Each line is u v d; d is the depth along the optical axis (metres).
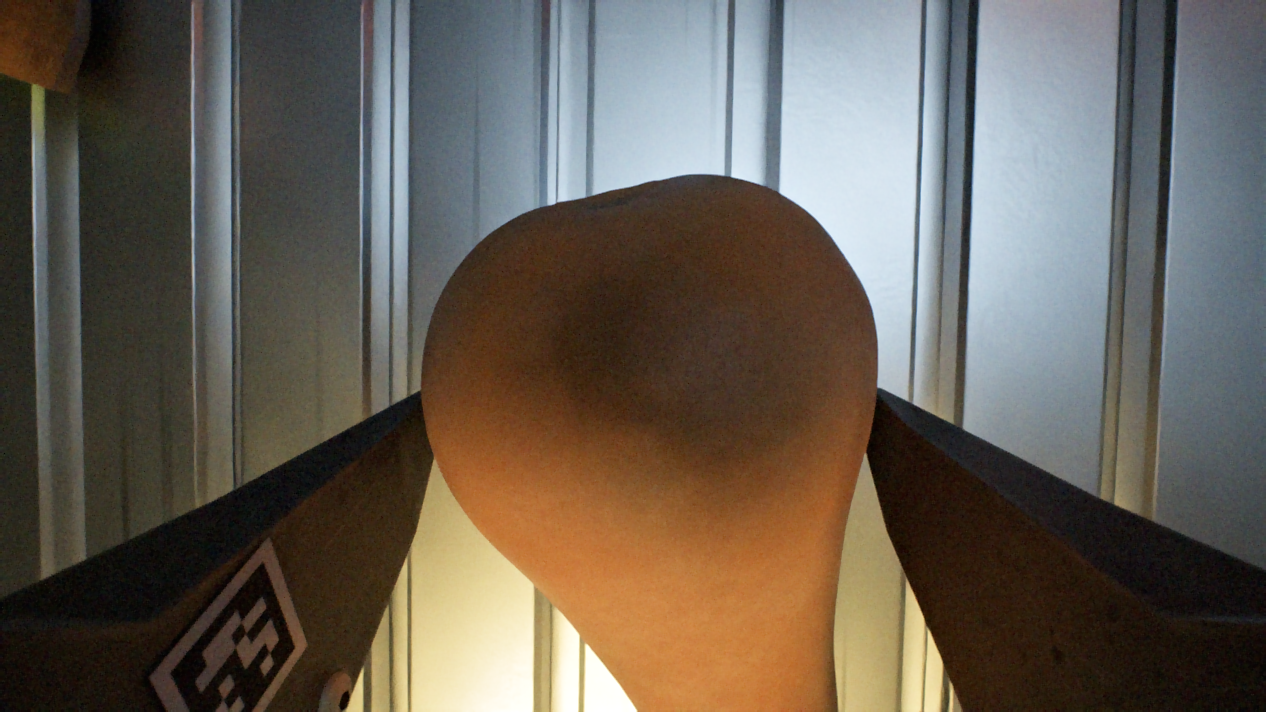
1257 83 0.133
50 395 0.156
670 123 0.141
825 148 0.139
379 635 0.156
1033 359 0.138
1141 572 0.061
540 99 0.143
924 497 0.091
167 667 0.057
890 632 0.143
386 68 0.154
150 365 0.152
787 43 0.139
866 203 0.139
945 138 0.149
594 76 0.142
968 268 0.138
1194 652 0.053
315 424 0.150
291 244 0.148
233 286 0.162
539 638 0.149
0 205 0.153
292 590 0.074
